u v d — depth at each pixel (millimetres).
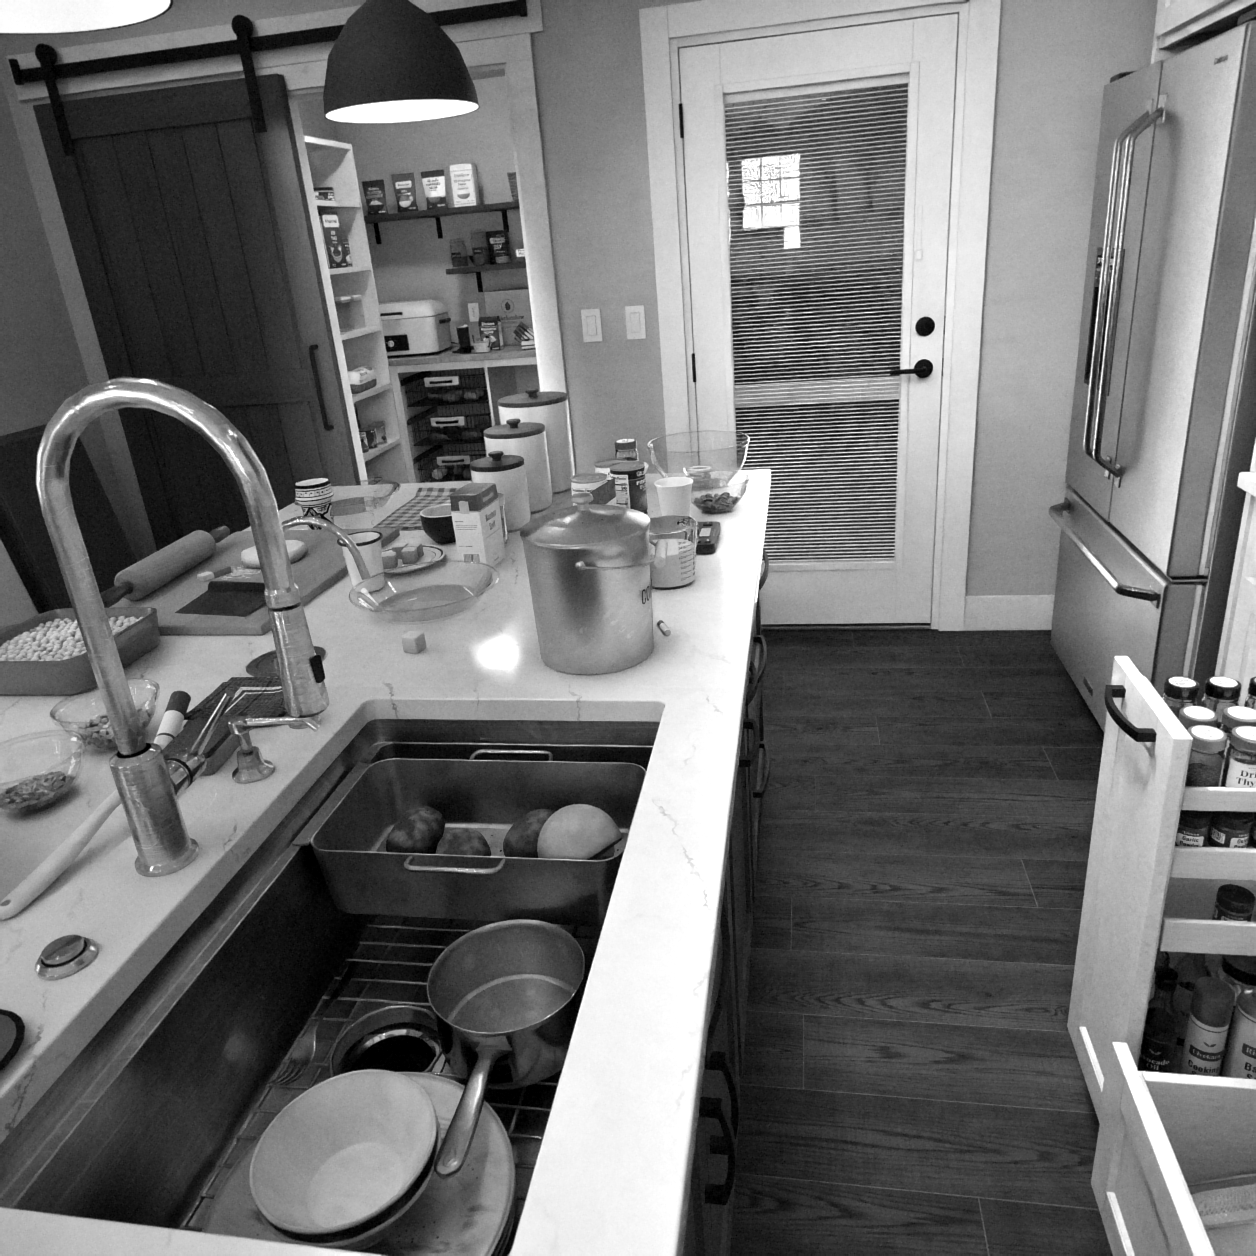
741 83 3026
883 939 2087
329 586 1778
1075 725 2872
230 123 3289
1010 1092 1700
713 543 1769
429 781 1286
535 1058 954
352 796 1222
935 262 3135
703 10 2953
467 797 1284
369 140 5873
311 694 860
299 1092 1023
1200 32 2480
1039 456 3312
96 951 856
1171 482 2122
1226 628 2136
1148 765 1278
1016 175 2996
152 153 3374
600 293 3353
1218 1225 1156
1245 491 2056
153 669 1472
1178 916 1362
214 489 3854
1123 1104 1244
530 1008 1063
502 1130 877
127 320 3635
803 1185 1568
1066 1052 1771
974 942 2056
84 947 851
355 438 3832
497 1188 829
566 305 3389
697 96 3067
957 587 3524
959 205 3042
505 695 1284
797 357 6710
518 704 1273
